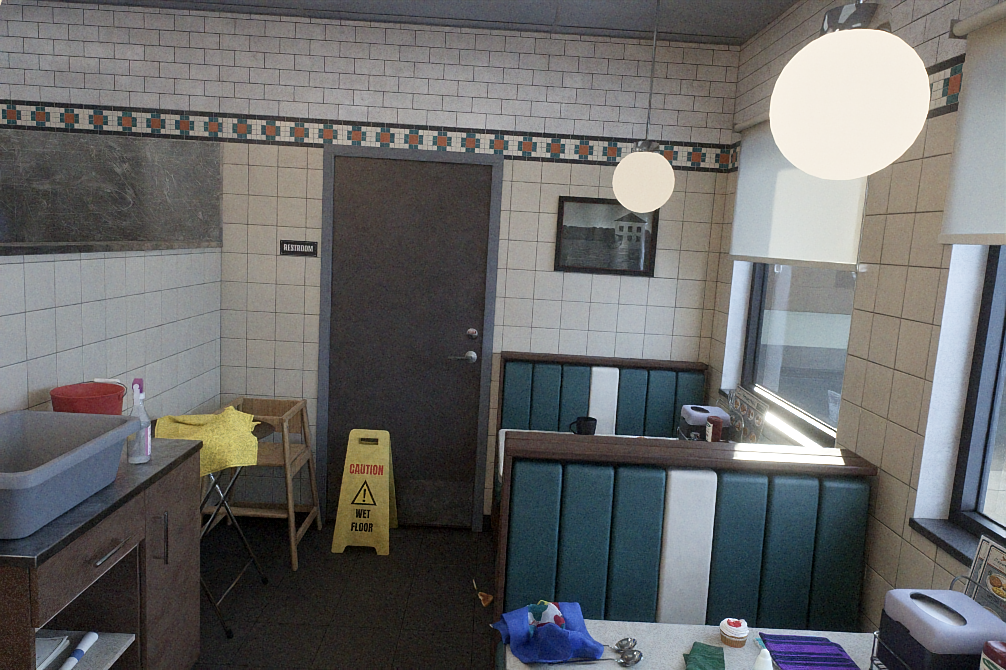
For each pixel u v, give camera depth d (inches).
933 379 76.53
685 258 151.94
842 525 84.89
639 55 146.12
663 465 86.00
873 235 90.54
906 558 79.63
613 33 143.22
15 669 64.12
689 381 151.68
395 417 156.53
